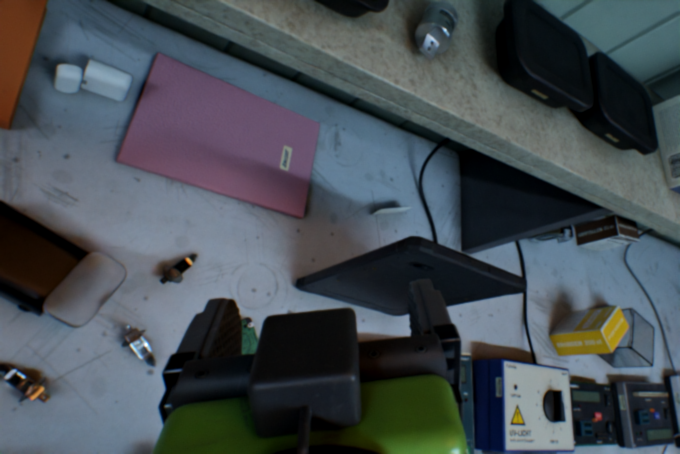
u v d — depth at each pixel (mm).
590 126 524
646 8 570
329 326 161
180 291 528
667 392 1104
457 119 403
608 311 880
